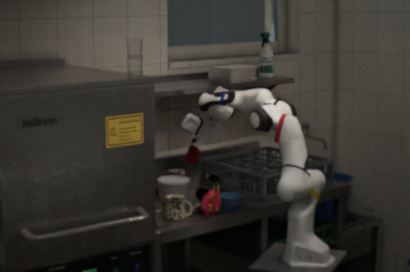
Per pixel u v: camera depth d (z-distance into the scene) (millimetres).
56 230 2600
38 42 3365
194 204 3337
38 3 3360
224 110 3381
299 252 2896
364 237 4101
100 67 3566
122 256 2782
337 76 4572
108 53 3591
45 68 3211
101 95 2700
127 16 3649
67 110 2617
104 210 2720
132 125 2784
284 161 2945
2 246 2493
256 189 3567
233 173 3633
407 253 4112
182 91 3483
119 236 2762
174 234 2948
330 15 4539
